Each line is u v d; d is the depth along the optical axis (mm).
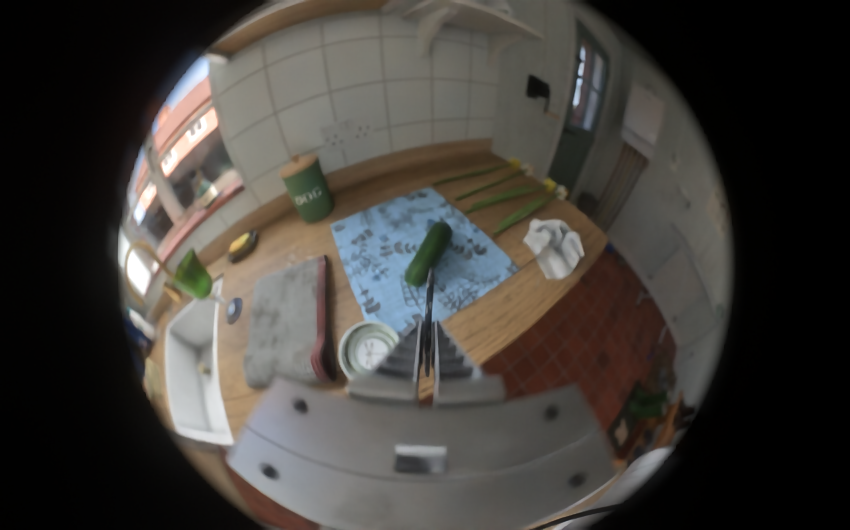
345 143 440
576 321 1134
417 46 284
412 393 68
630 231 1305
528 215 443
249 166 320
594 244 385
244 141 262
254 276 345
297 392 55
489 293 317
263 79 170
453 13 142
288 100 263
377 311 300
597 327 1076
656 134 408
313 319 275
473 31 260
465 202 470
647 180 855
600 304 1192
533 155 871
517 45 319
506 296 312
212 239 353
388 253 371
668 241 805
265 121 265
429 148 582
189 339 312
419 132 530
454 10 132
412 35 247
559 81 493
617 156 1068
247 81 142
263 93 202
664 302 916
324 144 411
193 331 321
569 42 251
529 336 1113
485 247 376
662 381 476
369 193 509
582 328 1094
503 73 432
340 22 141
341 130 405
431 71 369
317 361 212
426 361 138
